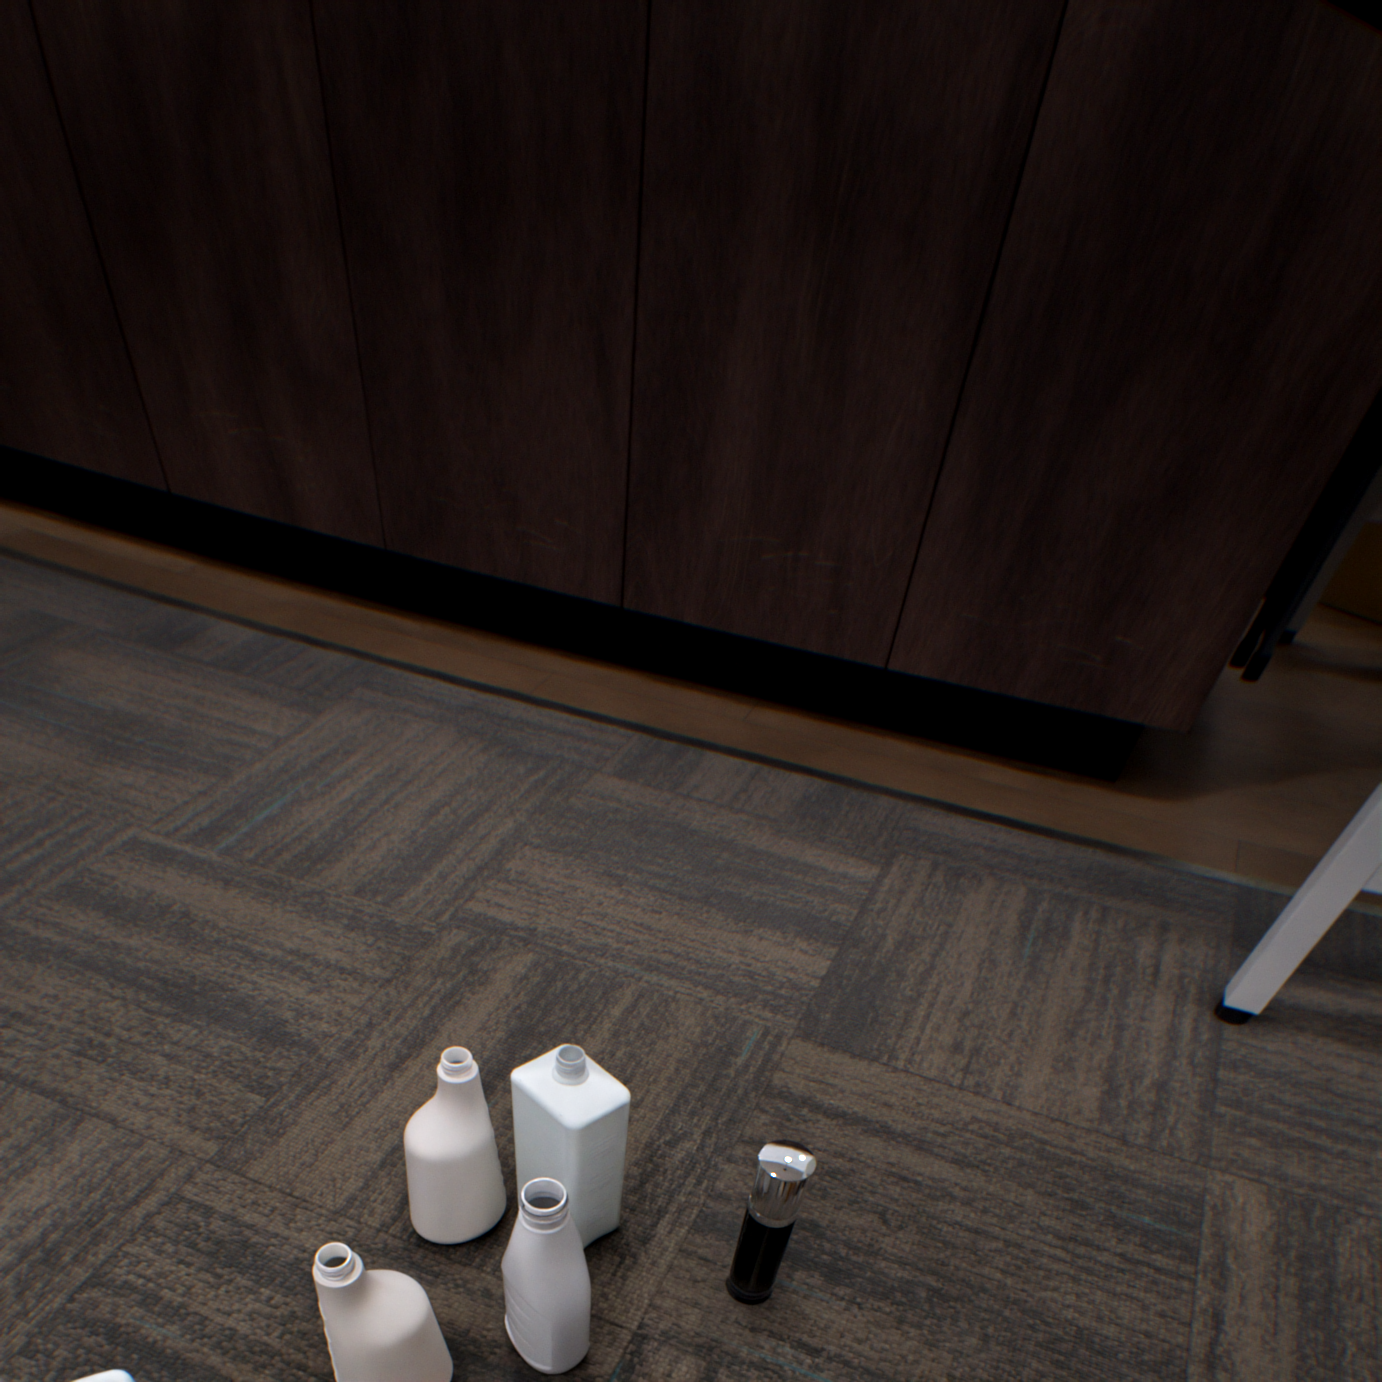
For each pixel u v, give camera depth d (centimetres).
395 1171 92.8
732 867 128.4
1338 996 117.3
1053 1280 88.9
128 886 118.9
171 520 179.7
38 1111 95.3
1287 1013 114.9
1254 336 106.7
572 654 166.3
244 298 143.5
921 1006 112.4
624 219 120.0
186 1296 83.1
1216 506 117.1
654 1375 80.6
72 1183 90.0
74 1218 87.5
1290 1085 107.1
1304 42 91.5
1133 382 112.5
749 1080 103.1
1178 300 107.0
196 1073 99.7
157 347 153.6
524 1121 78.1
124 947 111.6
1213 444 113.6
